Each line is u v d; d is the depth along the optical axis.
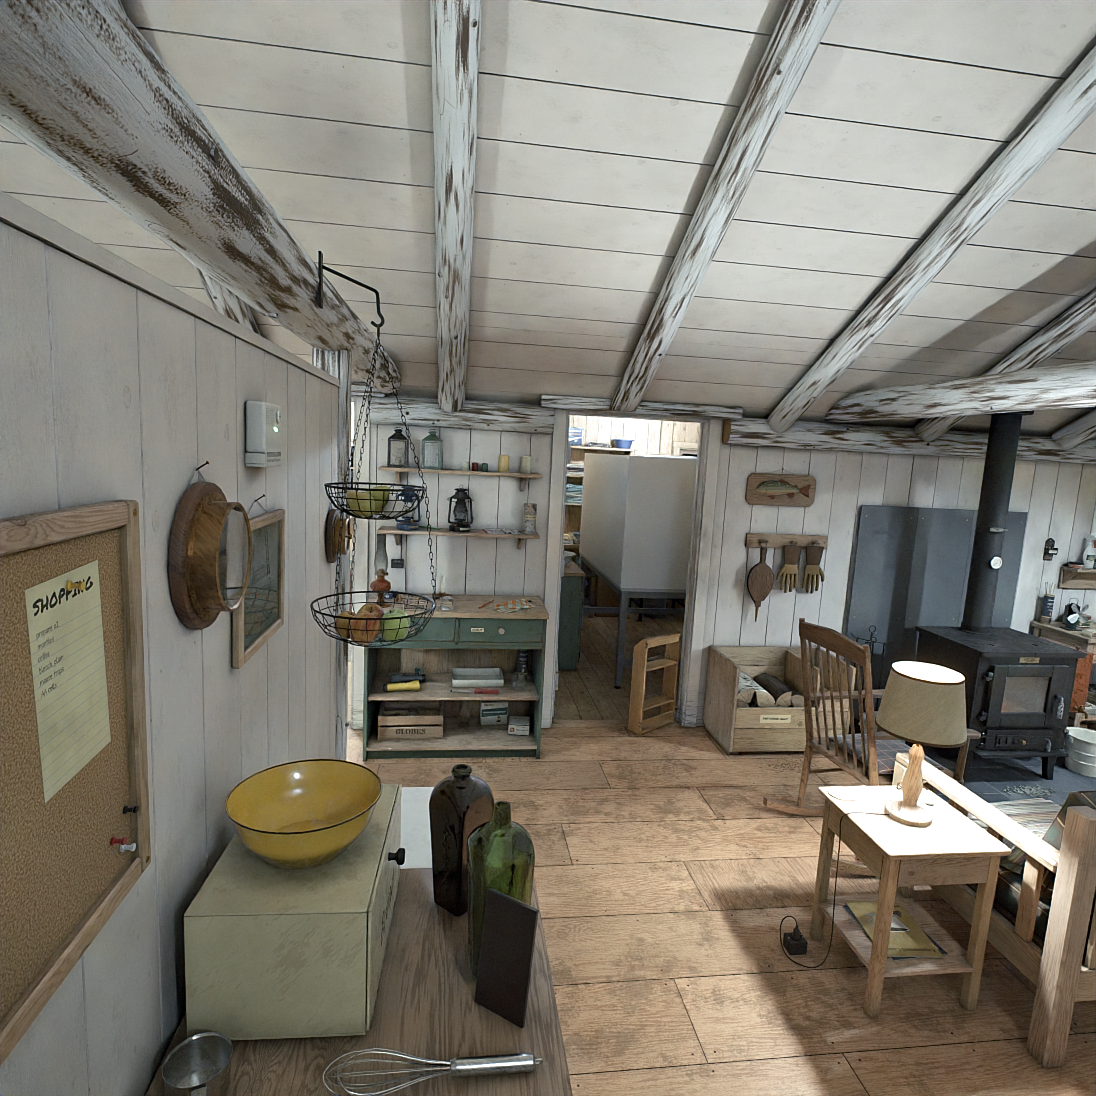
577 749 4.027
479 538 4.092
